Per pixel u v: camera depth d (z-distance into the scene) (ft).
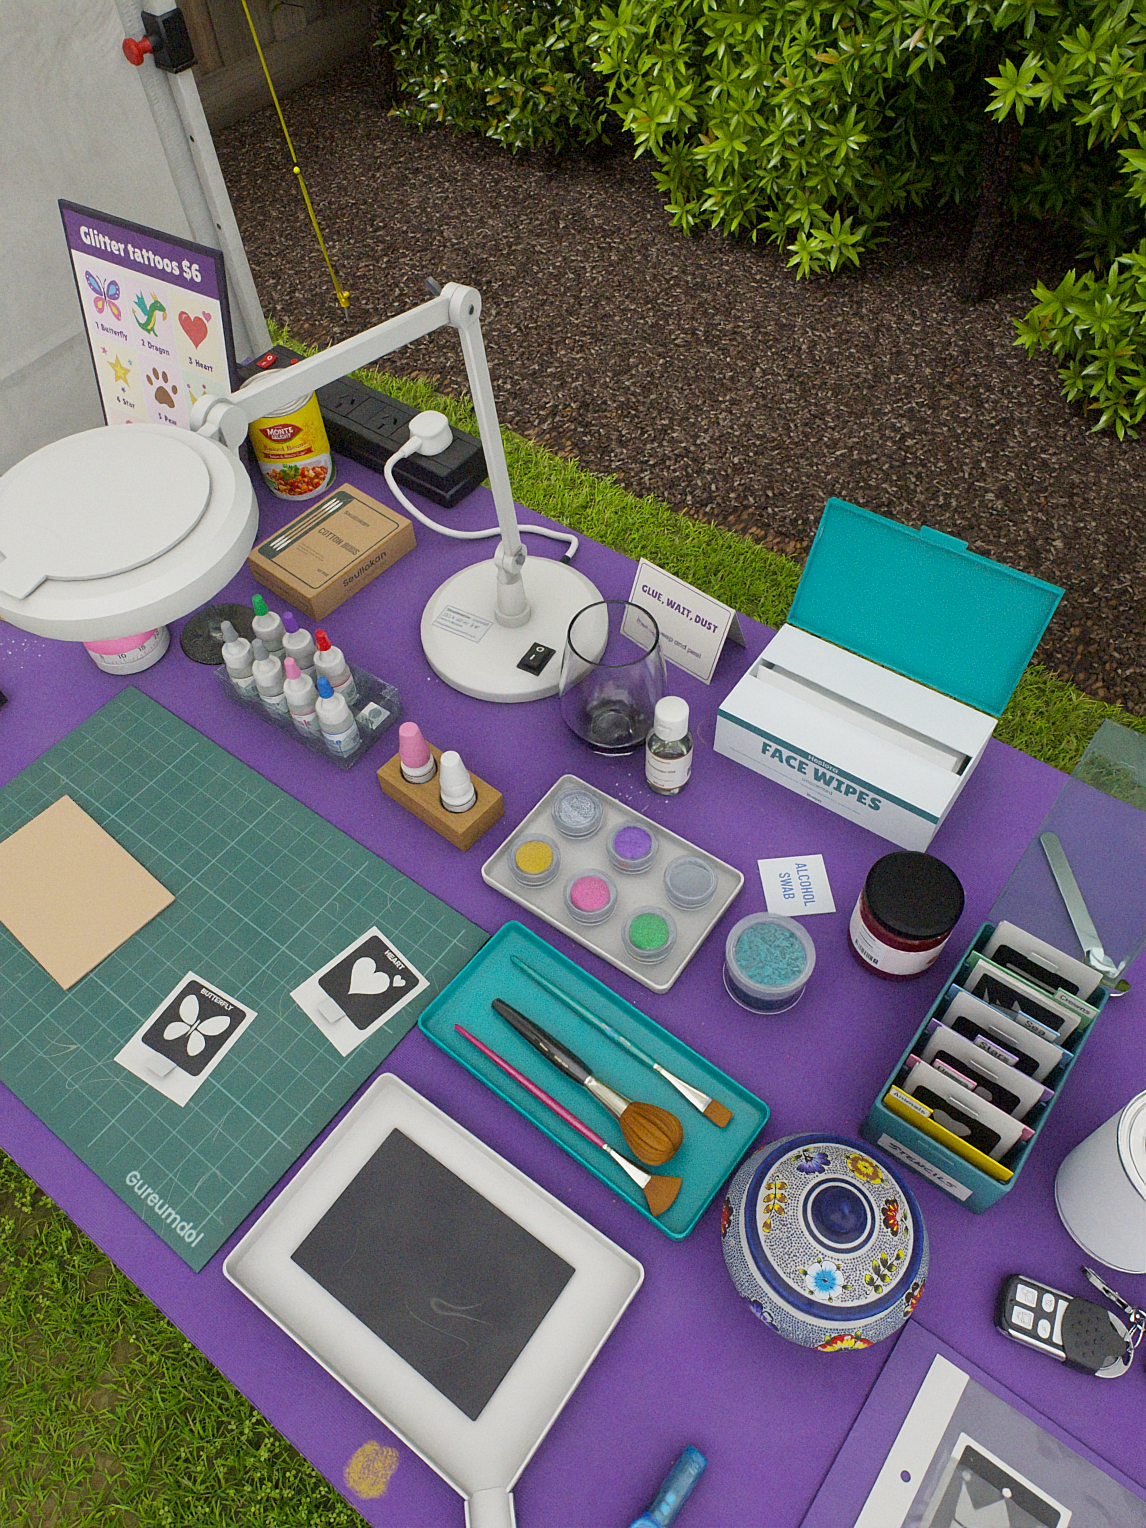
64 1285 4.453
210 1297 2.179
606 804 2.819
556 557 3.380
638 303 8.452
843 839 2.745
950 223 8.975
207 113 10.270
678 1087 2.359
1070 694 6.059
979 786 2.822
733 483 7.175
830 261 8.234
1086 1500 1.921
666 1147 2.216
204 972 2.587
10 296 3.796
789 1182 1.959
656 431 7.521
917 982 2.513
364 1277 2.172
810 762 2.705
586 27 8.213
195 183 4.151
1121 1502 1.918
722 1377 2.063
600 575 3.327
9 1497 4.027
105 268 3.124
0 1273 4.505
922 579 2.705
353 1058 2.449
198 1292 2.185
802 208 8.166
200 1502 3.978
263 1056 2.460
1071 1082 2.364
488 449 2.568
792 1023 2.467
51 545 1.553
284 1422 2.047
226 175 9.920
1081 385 7.139
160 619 1.548
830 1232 1.883
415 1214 2.238
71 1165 2.343
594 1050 2.441
